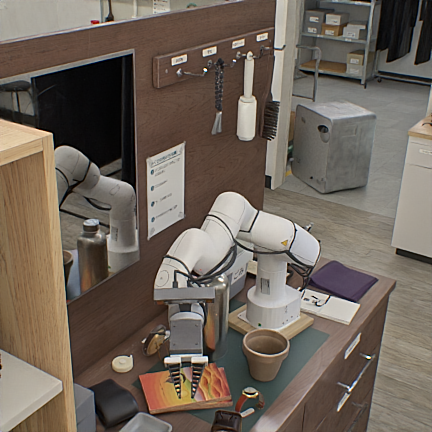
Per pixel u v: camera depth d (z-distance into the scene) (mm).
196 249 1381
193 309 1362
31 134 839
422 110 7069
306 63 8443
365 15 8188
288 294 1811
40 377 1008
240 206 1454
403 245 3964
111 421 1437
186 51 1611
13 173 890
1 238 959
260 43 1912
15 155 802
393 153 5778
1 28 5108
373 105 7198
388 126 6505
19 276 967
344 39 7957
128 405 1466
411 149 3728
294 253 1530
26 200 895
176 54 1580
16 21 5211
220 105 1740
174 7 4844
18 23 5233
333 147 4708
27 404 953
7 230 944
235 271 1902
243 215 1463
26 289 969
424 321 3409
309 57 8717
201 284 1422
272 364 1572
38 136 833
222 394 1537
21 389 982
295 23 4546
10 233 942
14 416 931
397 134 6278
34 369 1025
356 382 1847
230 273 1879
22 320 1004
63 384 1003
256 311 1768
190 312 1359
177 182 1759
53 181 869
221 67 1701
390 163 5546
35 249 922
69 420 1038
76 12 5431
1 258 977
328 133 4656
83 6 5367
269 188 4970
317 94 7562
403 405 2823
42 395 972
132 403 1472
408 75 8145
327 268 2094
